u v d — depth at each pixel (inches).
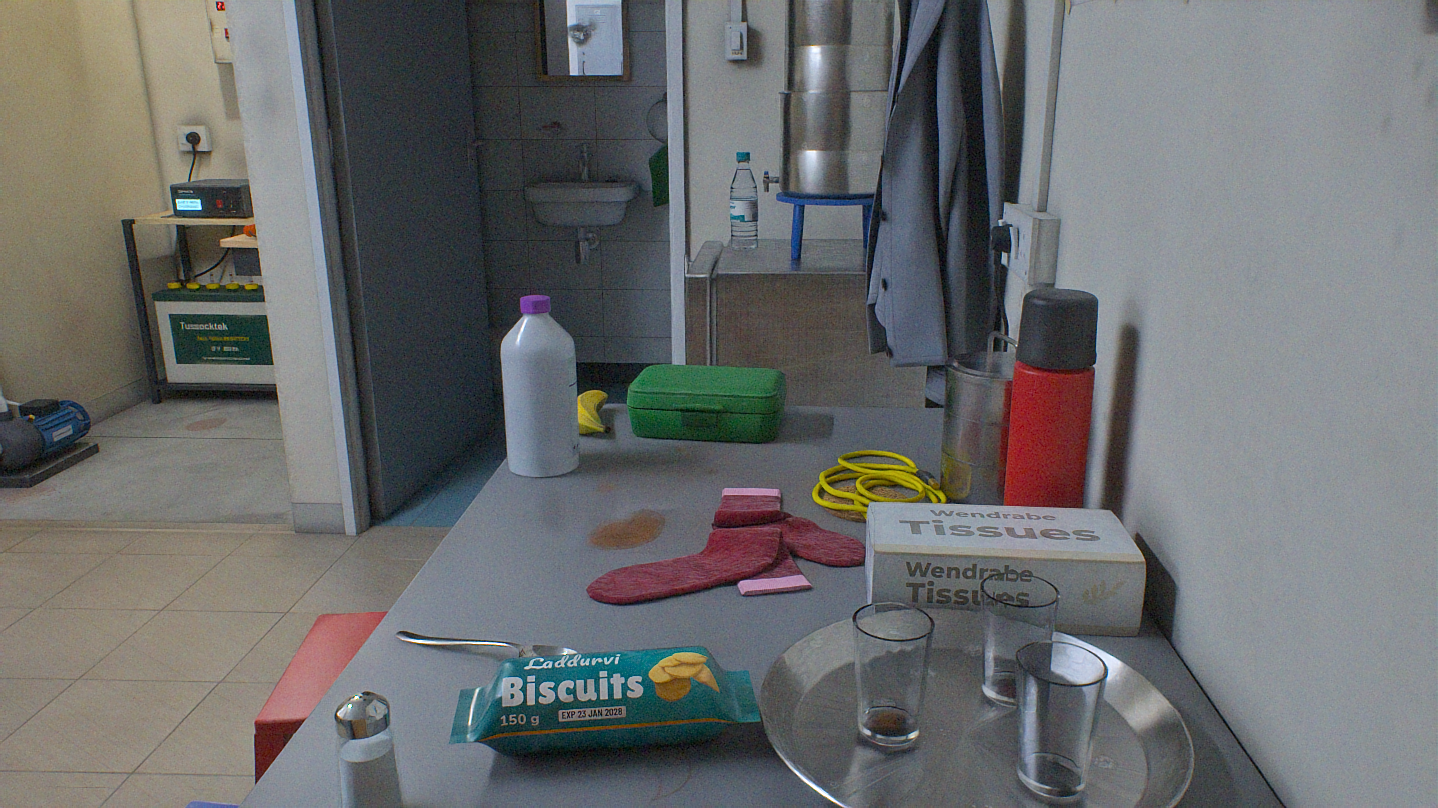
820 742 30.17
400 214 120.65
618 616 37.46
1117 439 41.88
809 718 31.31
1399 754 22.93
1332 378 25.73
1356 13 25.03
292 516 121.53
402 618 37.45
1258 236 29.80
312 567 108.60
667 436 56.13
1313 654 26.52
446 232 133.53
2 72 137.14
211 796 73.90
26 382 141.58
